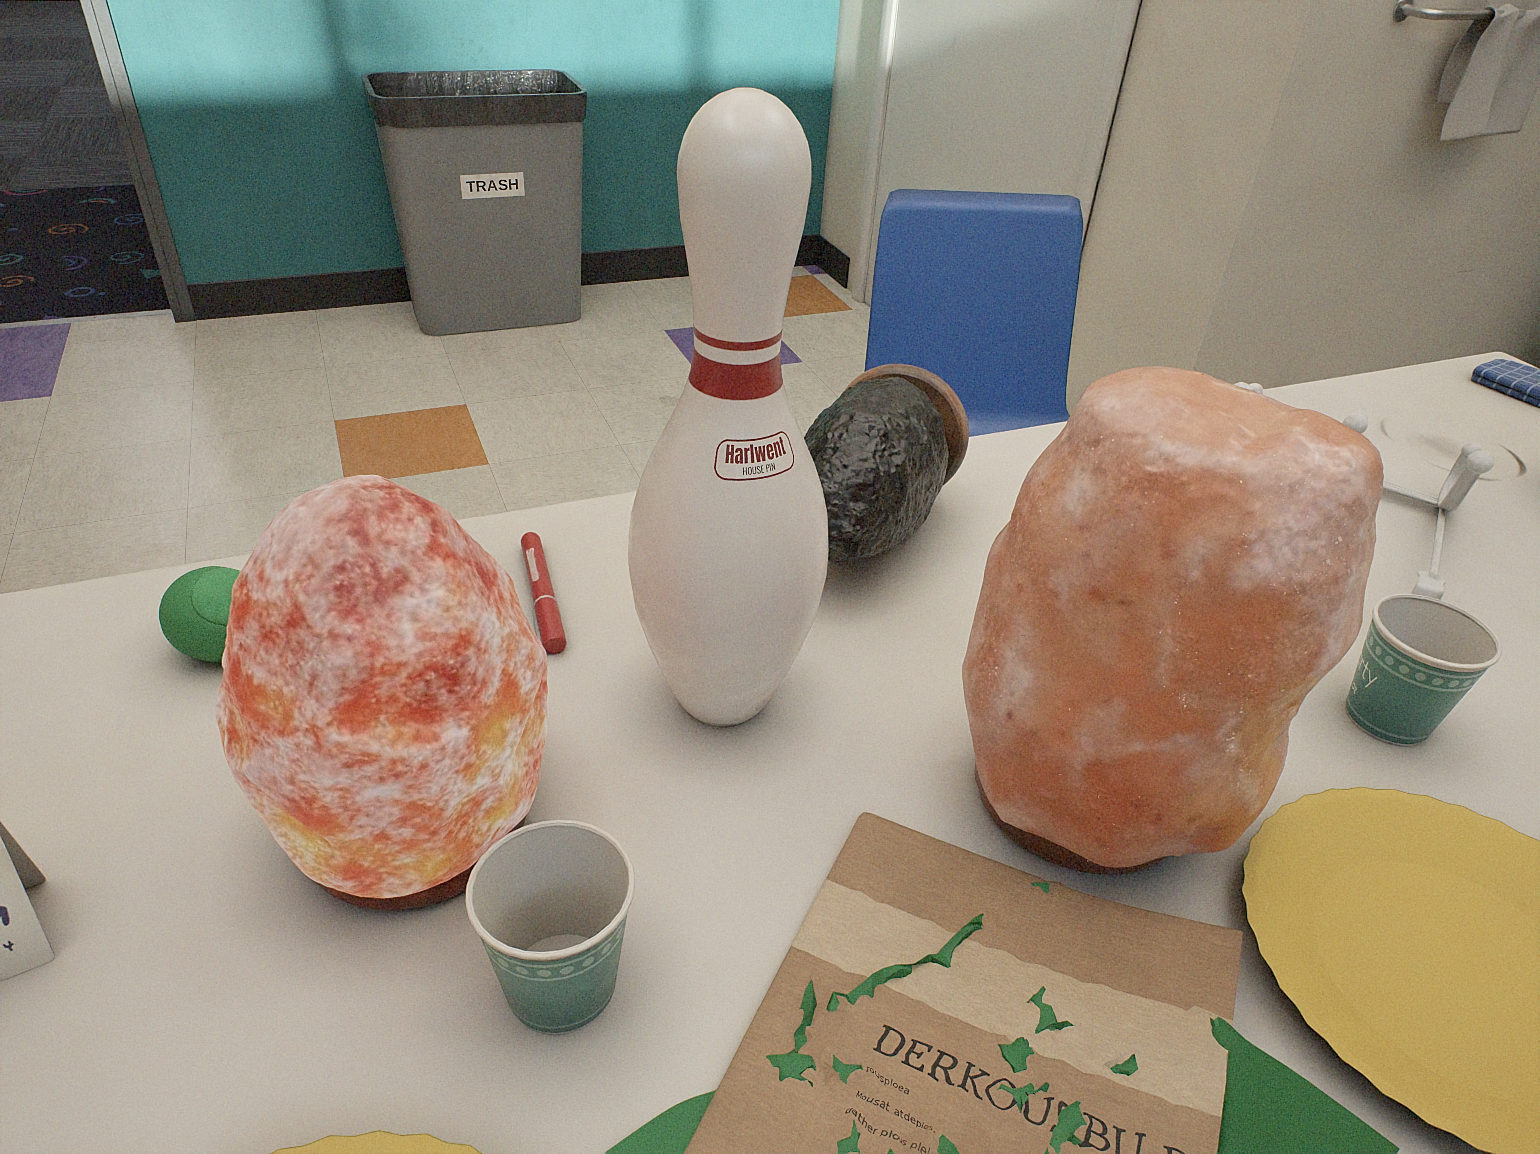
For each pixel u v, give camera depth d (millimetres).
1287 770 680
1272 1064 476
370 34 2651
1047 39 2260
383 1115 470
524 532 846
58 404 2449
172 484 2205
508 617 504
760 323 522
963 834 620
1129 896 591
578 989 478
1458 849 623
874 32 2914
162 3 2454
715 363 535
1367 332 2197
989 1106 485
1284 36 1732
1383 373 1212
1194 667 481
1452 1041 530
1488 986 557
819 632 766
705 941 551
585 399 2629
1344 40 1743
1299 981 537
